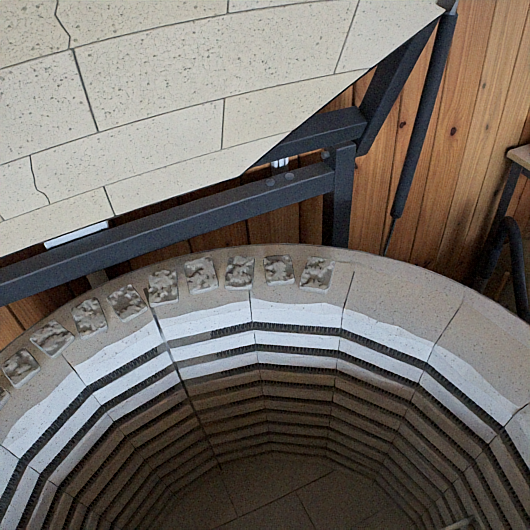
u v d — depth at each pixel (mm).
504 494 425
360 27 370
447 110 816
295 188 663
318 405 690
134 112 355
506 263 1201
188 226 620
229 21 308
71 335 492
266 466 886
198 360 598
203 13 291
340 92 461
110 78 309
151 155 421
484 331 465
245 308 526
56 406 450
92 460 539
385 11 361
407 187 657
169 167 454
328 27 356
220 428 735
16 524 407
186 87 356
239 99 401
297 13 327
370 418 658
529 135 1003
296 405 696
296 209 811
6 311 660
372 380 568
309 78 414
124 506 669
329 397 660
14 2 219
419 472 640
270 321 540
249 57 354
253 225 789
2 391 437
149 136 393
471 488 499
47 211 422
